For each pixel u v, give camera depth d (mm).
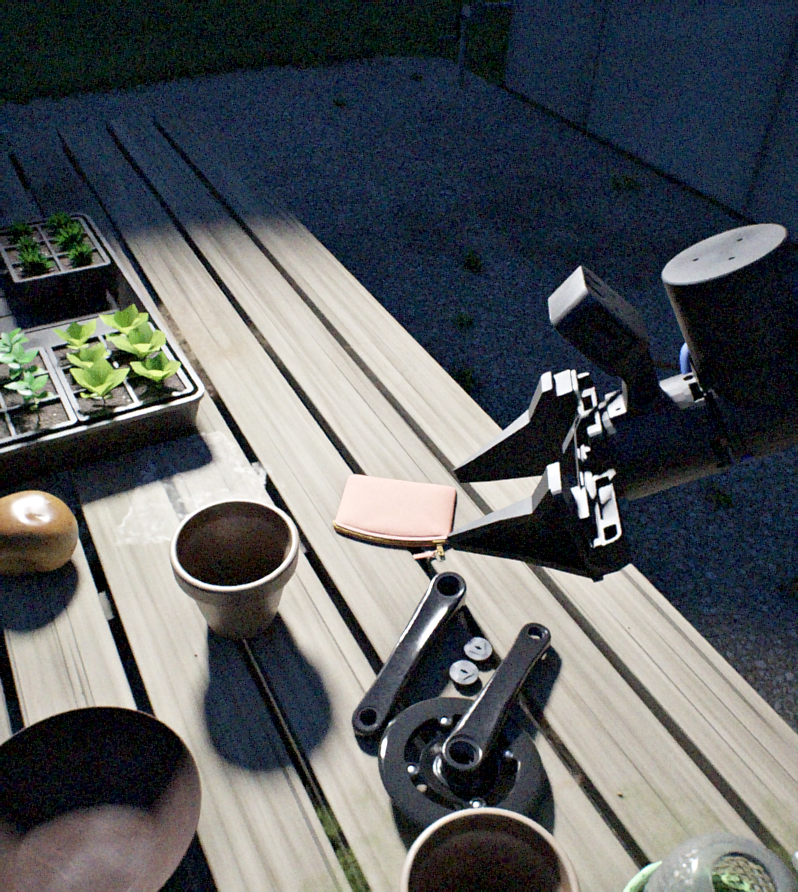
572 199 3565
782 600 1925
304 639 826
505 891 620
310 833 681
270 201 1583
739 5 3233
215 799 699
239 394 1123
